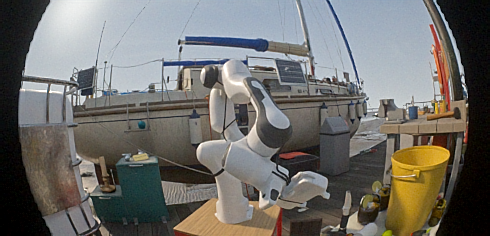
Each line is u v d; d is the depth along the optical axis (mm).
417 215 258
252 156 506
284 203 562
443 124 378
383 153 3074
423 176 267
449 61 1115
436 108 828
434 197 229
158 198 1519
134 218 1380
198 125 2350
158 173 1541
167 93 2420
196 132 2335
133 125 2210
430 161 371
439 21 1009
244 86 613
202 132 2526
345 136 2537
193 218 840
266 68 3630
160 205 1520
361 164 2758
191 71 2906
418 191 274
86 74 2021
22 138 230
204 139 2560
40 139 398
